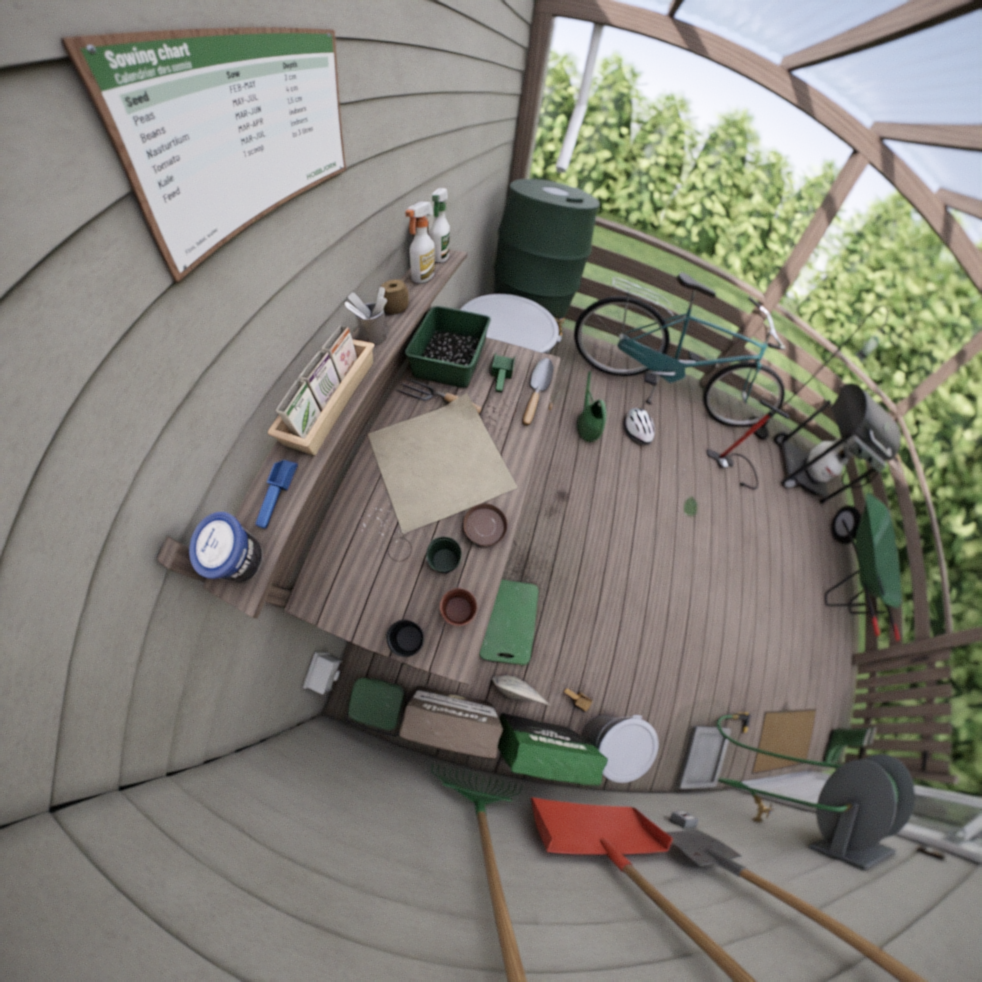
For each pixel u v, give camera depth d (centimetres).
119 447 28.5
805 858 34.6
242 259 37.9
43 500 17.2
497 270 172.3
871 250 198.0
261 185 31.4
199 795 38.1
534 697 121.6
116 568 30.7
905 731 73.6
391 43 28.1
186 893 13.7
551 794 115.5
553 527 182.2
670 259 387.1
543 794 113.0
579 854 64.6
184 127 13.7
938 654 72.7
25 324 9.7
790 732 134.1
